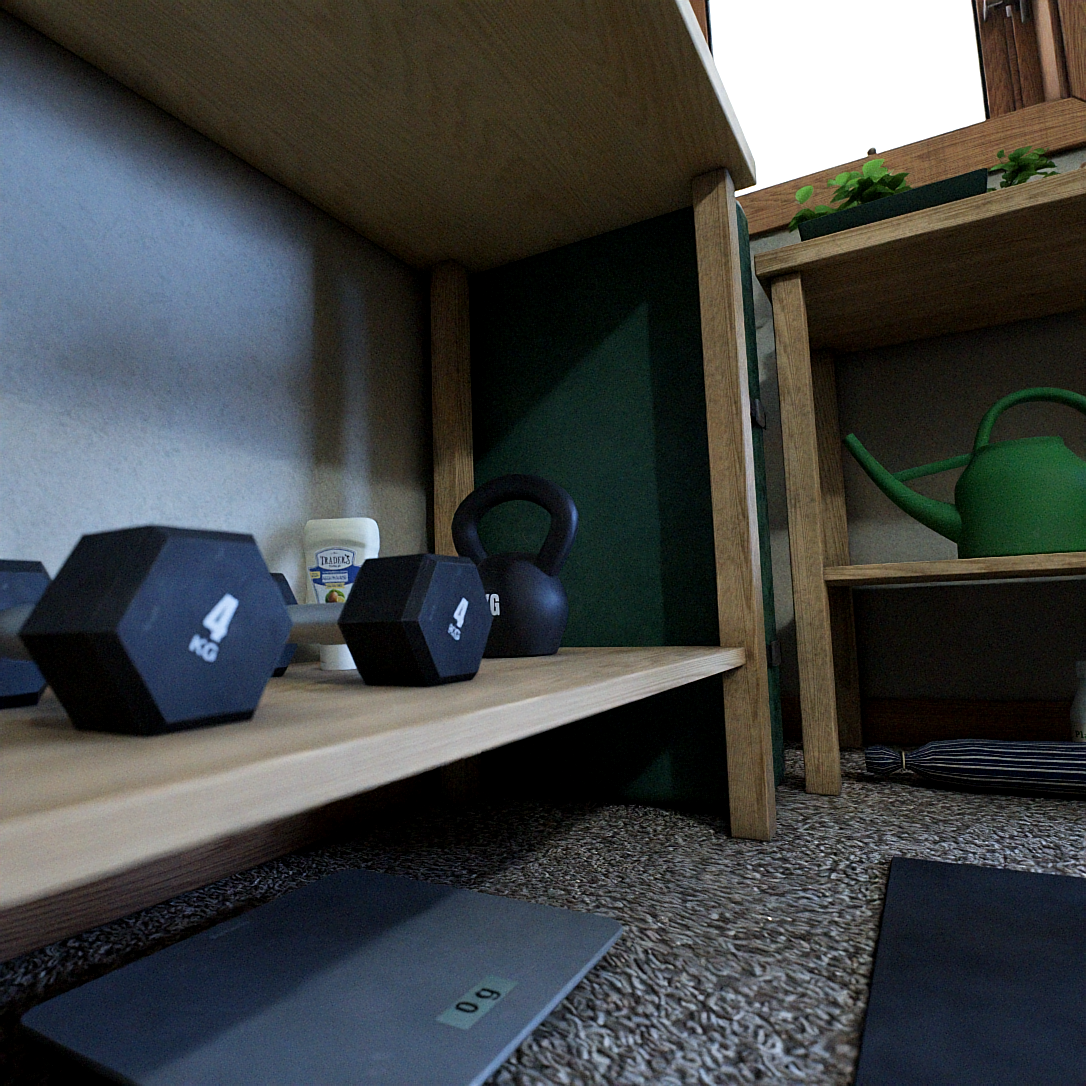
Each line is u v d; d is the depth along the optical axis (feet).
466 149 2.717
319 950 1.697
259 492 2.695
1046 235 3.174
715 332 2.842
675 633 3.092
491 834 2.826
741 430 2.763
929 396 4.386
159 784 0.668
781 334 3.465
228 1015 1.421
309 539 2.231
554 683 1.532
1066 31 4.104
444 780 3.333
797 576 3.349
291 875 2.433
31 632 0.965
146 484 2.302
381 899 2.000
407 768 0.963
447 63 2.287
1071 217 3.027
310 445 2.940
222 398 2.582
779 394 3.451
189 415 2.458
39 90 2.094
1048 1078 1.230
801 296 3.435
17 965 1.820
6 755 0.848
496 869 2.431
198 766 0.749
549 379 3.497
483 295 3.732
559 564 2.598
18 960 1.848
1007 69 4.764
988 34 4.834
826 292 3.700
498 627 2.504
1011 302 3.889
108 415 2.209
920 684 4.300
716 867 2.375
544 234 3.351
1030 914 1.883
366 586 1.600
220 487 2.546
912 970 1.622
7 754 0.855
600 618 3.272
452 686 1.543
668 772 3.063
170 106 2.426
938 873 2.200
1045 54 4.407
